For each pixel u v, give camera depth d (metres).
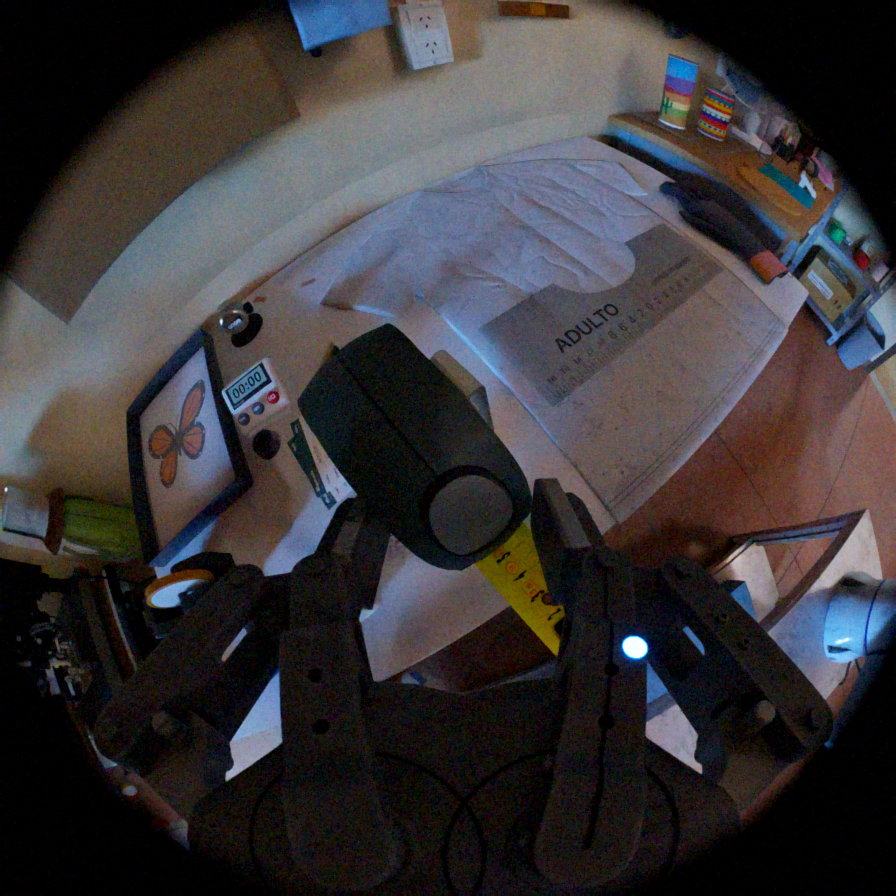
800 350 1.041
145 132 0.129
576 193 0.435
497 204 0.445
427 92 0.333
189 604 0.262
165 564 0.350
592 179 0.446
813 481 0.874
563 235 0.404
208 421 0.403
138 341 0.393
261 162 0.313
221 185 0.304
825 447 0.892
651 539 0.979
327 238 0.501
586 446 0.314
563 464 0.317
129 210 0.187
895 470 0.697
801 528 0.550
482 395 0.088
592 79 0.377
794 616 0.330
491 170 0.486
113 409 0.433
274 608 0.063
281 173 0.348
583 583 0.062
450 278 0.405
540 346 0.355
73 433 0.379
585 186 0.440
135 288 0.325
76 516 0.405
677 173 0.494
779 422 0.983
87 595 0.422
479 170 0.494
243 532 0.350
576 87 0.394
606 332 0.348
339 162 0.386
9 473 0.260
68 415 0.349
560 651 0.066
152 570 0.632
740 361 0.308
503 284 0.389
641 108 0.477
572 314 0.362
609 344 0.343
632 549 0.982
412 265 0.424
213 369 0.413
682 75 0.267
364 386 0.078
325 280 0.452
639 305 0.353
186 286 0.394
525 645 0.950
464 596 0.295
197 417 0.410
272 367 0.369
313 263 0.474
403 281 0.416
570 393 0.333
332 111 0.300
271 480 0.364
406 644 0.288
